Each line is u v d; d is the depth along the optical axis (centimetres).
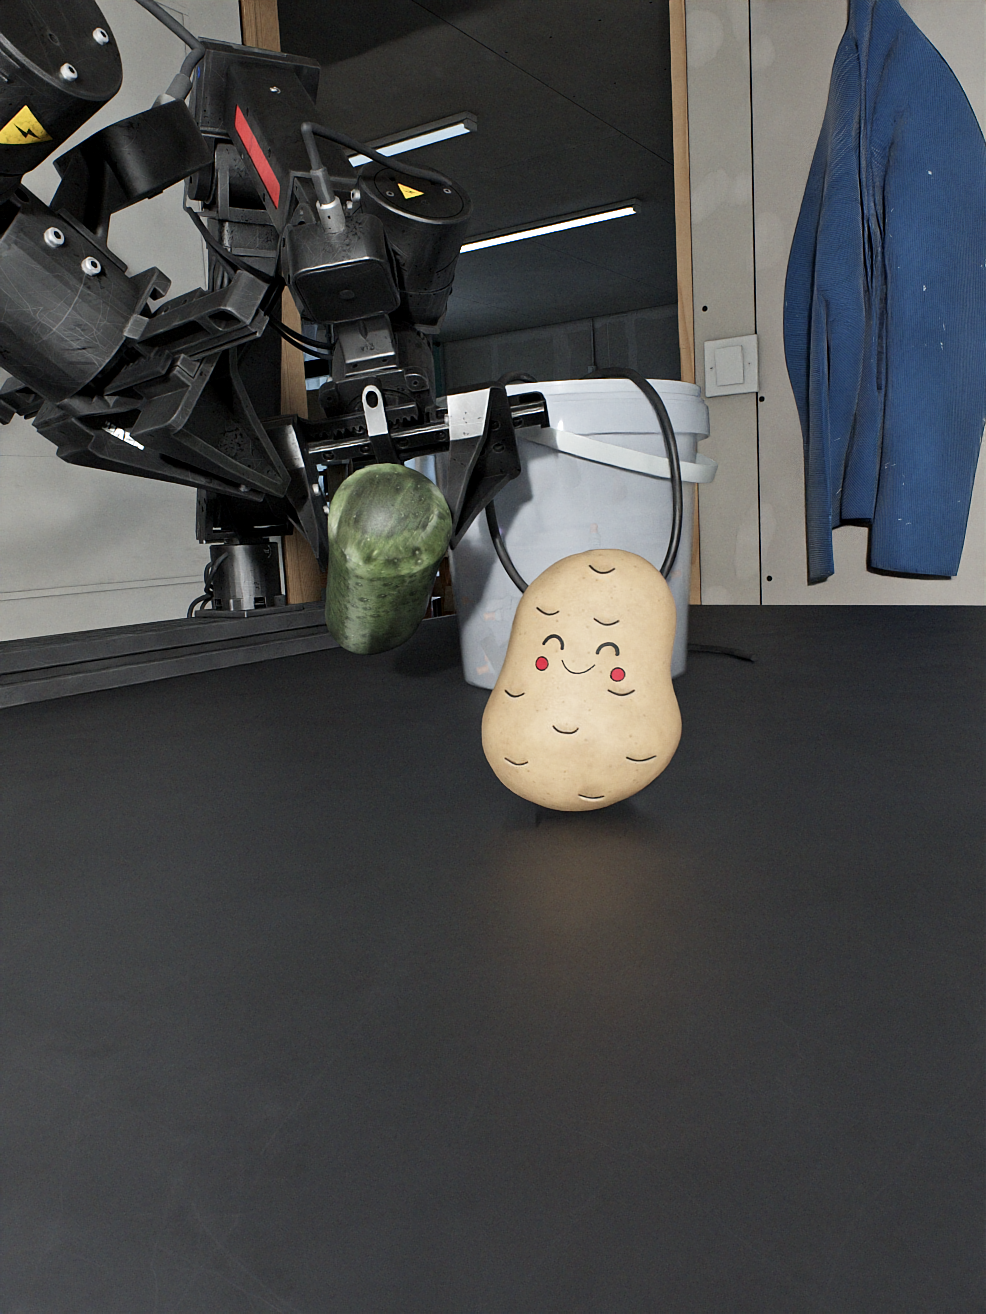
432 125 427.0
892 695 60.5
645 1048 21.9
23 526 171.0
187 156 41.0
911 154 135.2
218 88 75.2
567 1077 21.0
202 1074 21.8
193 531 199.0
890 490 140.4
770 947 26.7
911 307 136.3
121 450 42.6
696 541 168.4
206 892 33.0
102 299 37.5
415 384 53.1
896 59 136.3
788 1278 15.2
